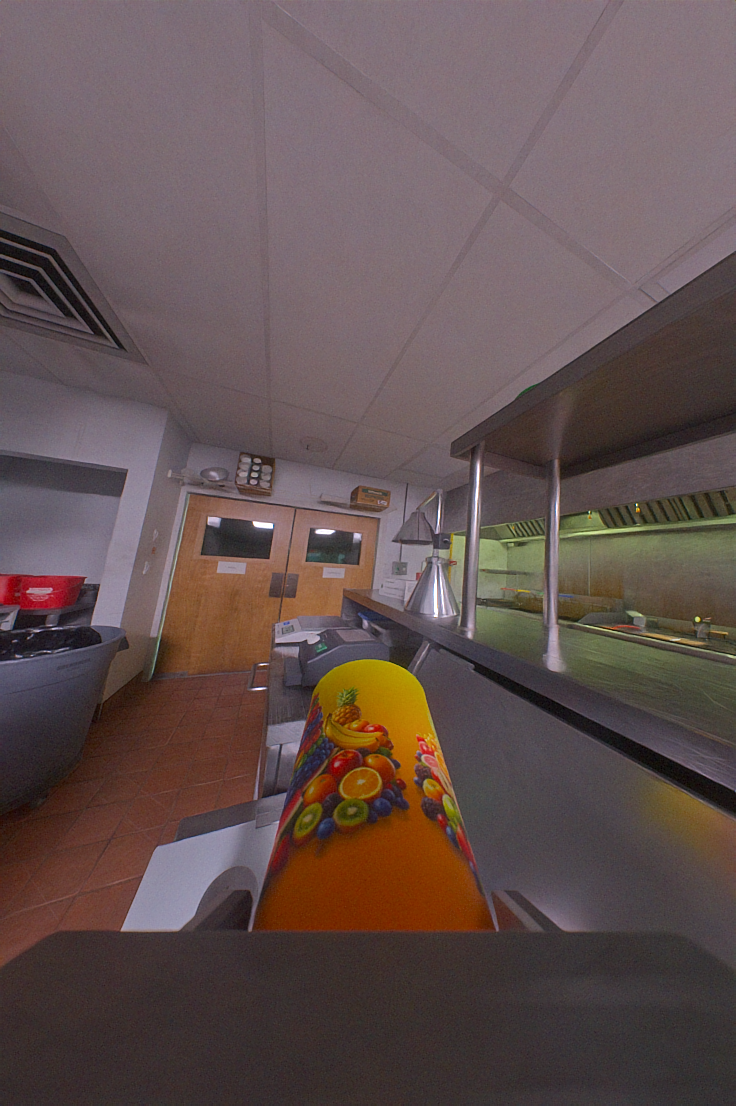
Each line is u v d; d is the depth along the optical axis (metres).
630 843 0.170
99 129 0.615
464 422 1.719
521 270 0.846
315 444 2.173
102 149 0.645
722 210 0.686
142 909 0.222
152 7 0.474
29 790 0.942
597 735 0.423
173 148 0.636
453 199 0.694
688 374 0.307
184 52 0.514
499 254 0.807
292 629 0.779
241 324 1.102
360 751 0.099
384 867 0.063
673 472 1.330
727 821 0.151
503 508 2.324
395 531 2.918
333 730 0.114
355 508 2.730
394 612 0.609
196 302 1.019
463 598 0.442
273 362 1.305
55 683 0.961
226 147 0.630
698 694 0.228
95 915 0.706
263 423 1.888
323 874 0.063
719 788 0.308
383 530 2.851
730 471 1.158
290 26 0.482
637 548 2.248
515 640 0.379
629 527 2.228
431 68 0.515
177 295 0.996
